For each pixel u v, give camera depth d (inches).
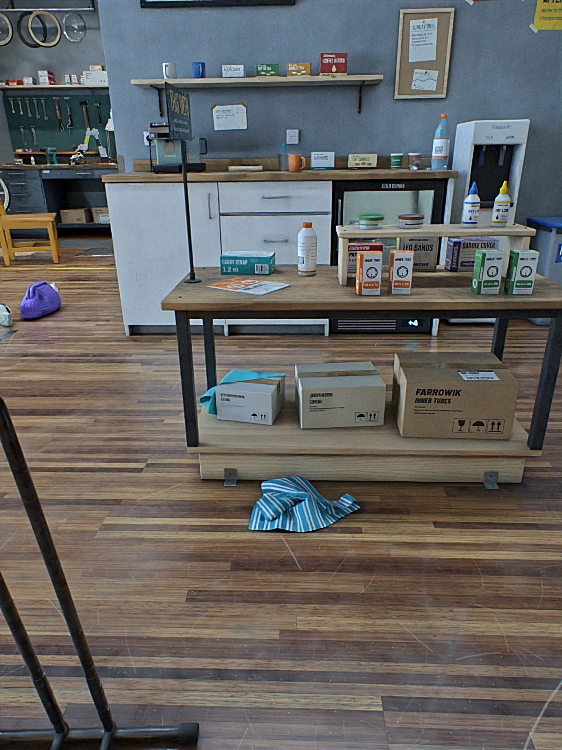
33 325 133.46
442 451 64.49
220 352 113.43
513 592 50.64
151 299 120.29
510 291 57.99
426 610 48.74
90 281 180.26
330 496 65.06
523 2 115.91
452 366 68.27
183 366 61.42
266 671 43.21
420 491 65.81
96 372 103.73
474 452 64.38
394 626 47.14
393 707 40.33
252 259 68.58
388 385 96.08
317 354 111.53
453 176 107.34
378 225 61.78
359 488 66.55
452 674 42.81
